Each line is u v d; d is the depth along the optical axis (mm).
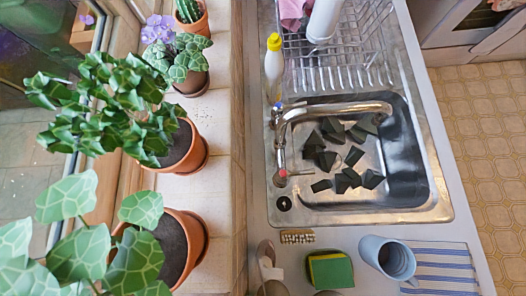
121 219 203
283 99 607
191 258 231
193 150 279
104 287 144
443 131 540
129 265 151
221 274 319
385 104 316
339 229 500
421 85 580
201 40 337
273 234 511
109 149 187
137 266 152
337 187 663
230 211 344
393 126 637
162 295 162
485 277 447
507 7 978
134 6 390
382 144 693
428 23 1221
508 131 1394
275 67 446
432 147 528
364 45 634
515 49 1359
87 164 295
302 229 498
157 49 306
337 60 631
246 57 664
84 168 293
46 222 140
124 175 339
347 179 629
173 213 243
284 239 474
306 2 512
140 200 211
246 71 649
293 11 584
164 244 249
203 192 357
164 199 360
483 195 1304
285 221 514
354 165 684
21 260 129
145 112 399
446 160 520
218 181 359
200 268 324
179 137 297
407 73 591
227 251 327
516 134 1384
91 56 199
